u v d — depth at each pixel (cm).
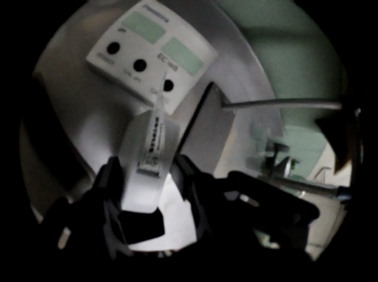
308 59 12.7
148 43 11.5
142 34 10.4
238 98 33.7
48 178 5.0
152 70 13.6
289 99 14.0
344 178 28.5
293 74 20.1
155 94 15.3
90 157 13.3
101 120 14.0
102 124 14.2
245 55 23.1
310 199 133.3
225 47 23.6
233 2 10.9
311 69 14.2
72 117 10.9
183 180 6.1
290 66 18.7
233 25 16.3
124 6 10.0
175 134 7.3
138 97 15.8
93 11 6.2
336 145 16.3
